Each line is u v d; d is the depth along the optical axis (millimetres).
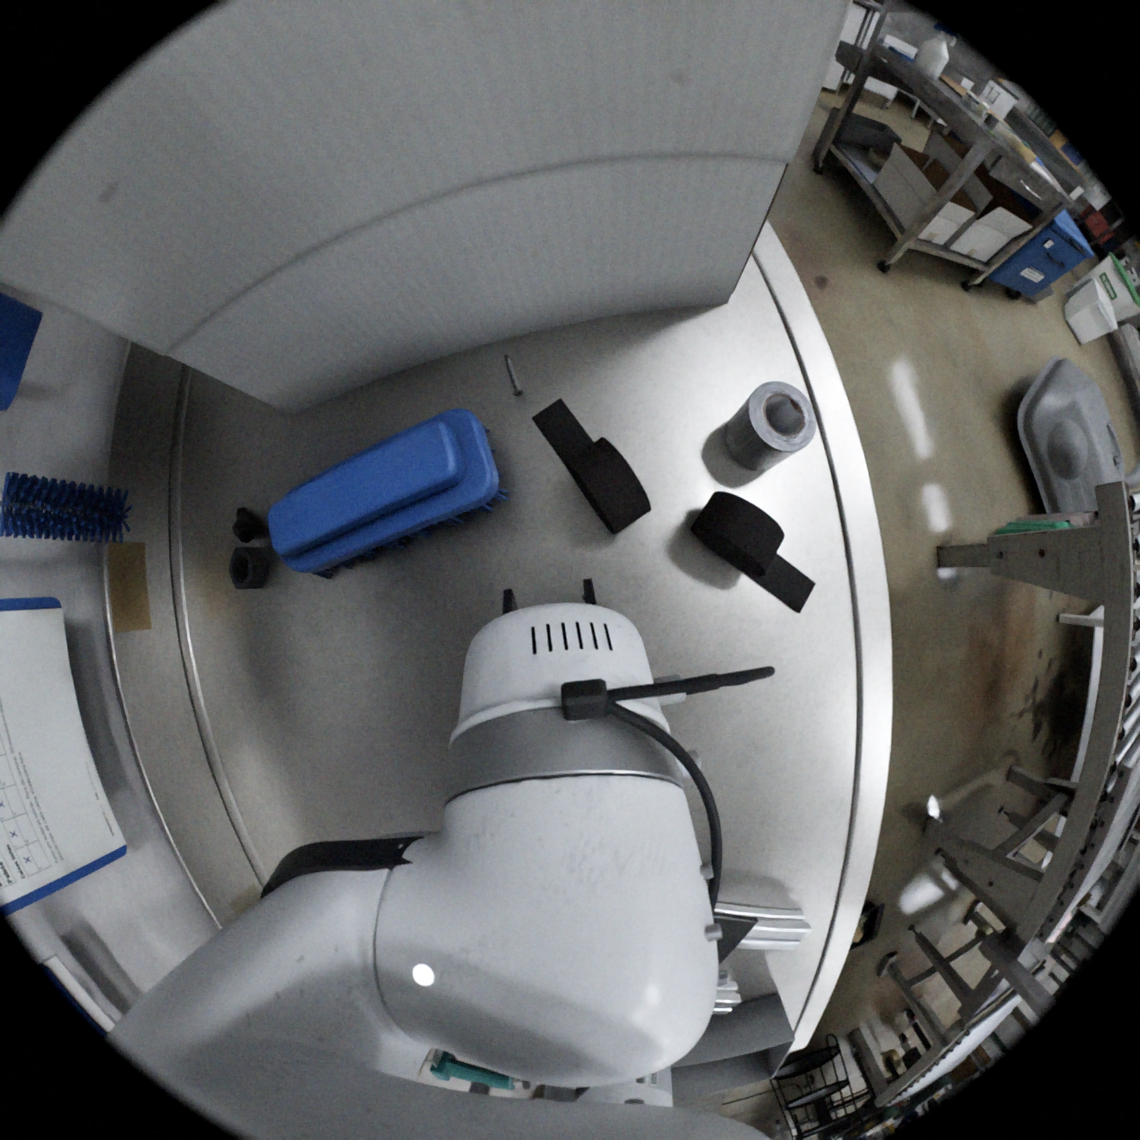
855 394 982
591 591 178
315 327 198
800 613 249
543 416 267
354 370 261
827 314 990
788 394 203
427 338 249
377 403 283
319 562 235
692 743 256
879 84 664
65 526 146
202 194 73
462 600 273
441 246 166
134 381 242
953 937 815
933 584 945
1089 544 352
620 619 155
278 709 290
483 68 68
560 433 266
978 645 913
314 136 76
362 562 282
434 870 80
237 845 288
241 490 298
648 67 71
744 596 254
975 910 784
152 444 279
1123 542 245
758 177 130
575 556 266
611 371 265
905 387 959
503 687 128
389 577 279
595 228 172
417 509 227
